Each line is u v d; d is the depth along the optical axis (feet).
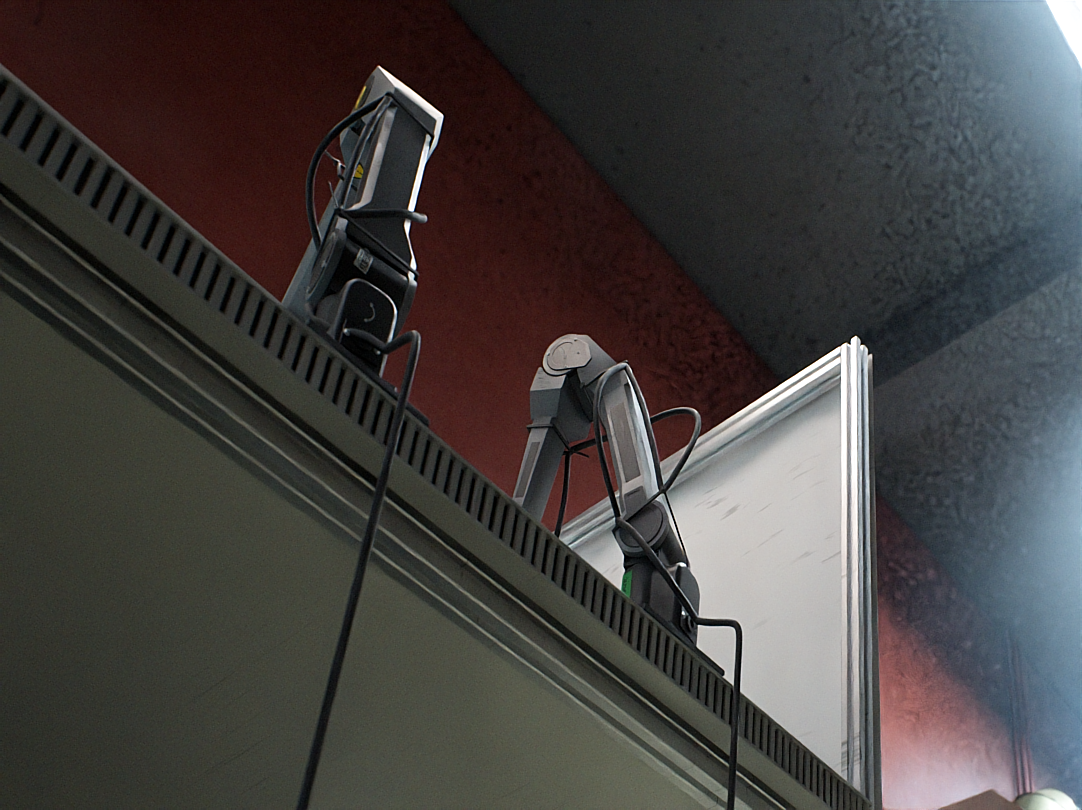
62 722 4.368
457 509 3.430
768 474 6.376
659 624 4.000
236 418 3.098
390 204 3.985
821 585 5.745
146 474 3.459
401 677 4.095
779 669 5.682
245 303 3.072
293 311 4.672
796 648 5.660
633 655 3.870
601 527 7.094
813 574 5.808
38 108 2.765
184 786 4.644
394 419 3.177
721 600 6.213
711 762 4.271
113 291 2.941
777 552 6.055
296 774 4.552
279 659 4.051
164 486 3.490
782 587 5.915
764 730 4.300
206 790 4.658
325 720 2.725
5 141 2.670
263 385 3.133
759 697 5.700
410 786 4.580
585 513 7.139
